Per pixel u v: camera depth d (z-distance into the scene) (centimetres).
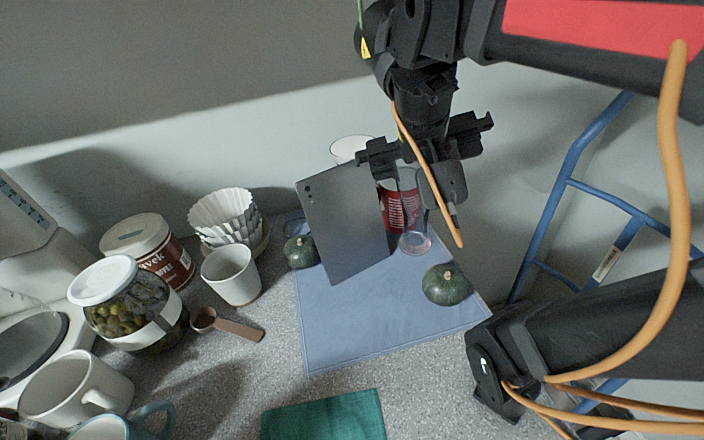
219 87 52.8
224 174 63.3
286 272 58.2
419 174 30.6
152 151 56.9
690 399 78.4
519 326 25.4
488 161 78.9
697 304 13.5
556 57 14.7
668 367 15.8
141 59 47.7
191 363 46.7
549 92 70.0
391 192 55.4
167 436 37.5
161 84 50.4
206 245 56.8
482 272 113.2
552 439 34.3
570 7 13.5
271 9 47.6
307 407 39.8
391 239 61.1
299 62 53.4
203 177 62.6
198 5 45.2
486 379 31.6
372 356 43.9
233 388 43.1
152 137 55.3
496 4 16.2
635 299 16.2
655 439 91.3
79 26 43.5
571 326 20.5
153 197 62.7
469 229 95.0
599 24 12.8
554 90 70.0
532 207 95.6
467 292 46.4
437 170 30.3
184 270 57.6
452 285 45.5
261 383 43.1
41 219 48.0
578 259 102.2
